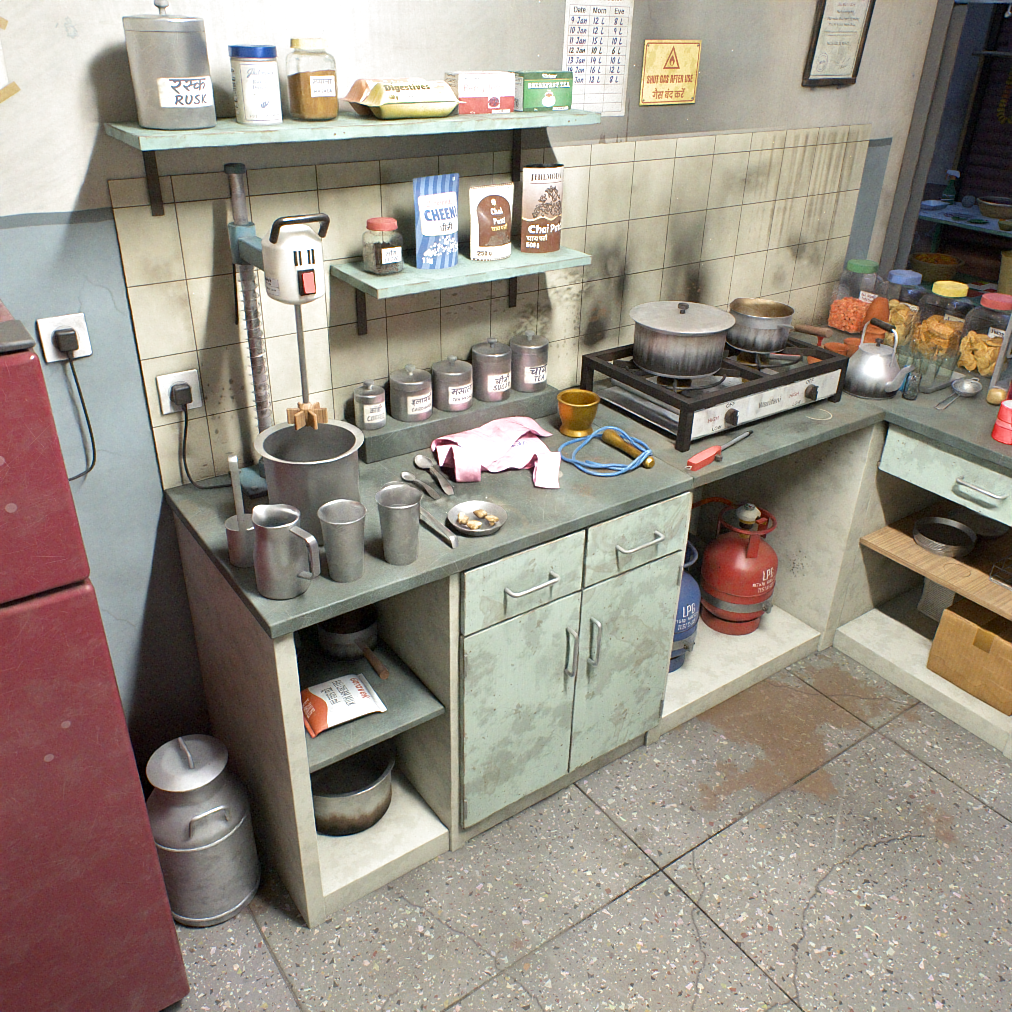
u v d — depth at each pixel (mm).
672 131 2414
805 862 2185
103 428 1857
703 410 2195
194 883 1919
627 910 2057
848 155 2863
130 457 1916
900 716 2649
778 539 2923
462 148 2071
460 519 1867
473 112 1884
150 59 1487
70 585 1331
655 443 2257
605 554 2025
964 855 2215
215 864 1913
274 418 2065
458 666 1920
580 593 2030
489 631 1903
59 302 1711
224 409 1985
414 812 2201
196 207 1777
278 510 1635
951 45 2895
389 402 2231
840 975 1931
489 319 2305
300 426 1726
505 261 2056
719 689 2641
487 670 1952
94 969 1637
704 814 2308
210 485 2006
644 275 2559
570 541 1936
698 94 2414
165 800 1863
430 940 1979
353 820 2107
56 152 1608
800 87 2626
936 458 2427
